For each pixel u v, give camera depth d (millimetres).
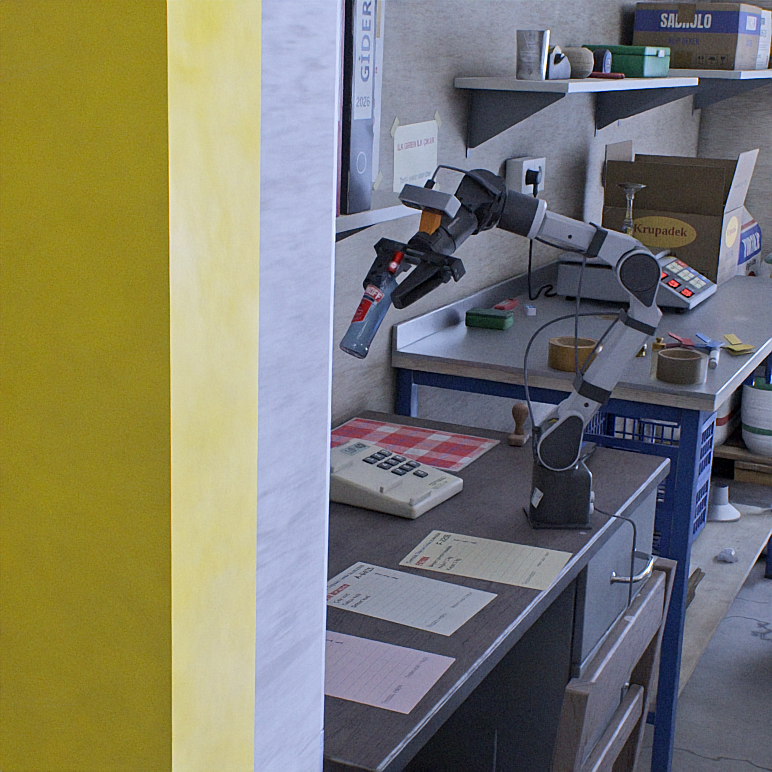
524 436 2408
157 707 627
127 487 607
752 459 4486
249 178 622
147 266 577
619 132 3976
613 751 1544
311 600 742
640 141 4206
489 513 2053
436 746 2184
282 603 710
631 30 3941
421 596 1734
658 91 3659
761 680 3199
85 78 570
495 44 2974
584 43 3553
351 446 2187
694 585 3081
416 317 2754
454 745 2168
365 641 1598
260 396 659
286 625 718
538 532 1980
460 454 2335
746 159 3497
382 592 1743
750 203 4908
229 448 638
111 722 641
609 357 1943
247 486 659
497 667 2104
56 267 598
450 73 2767
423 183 2716
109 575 623
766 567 3813
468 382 2664
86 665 640
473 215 1887
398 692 1476
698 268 3499
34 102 584
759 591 3728
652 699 2657
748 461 4494
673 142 4601
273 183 642
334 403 2483
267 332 656
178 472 600
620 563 2190
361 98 1778
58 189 589
